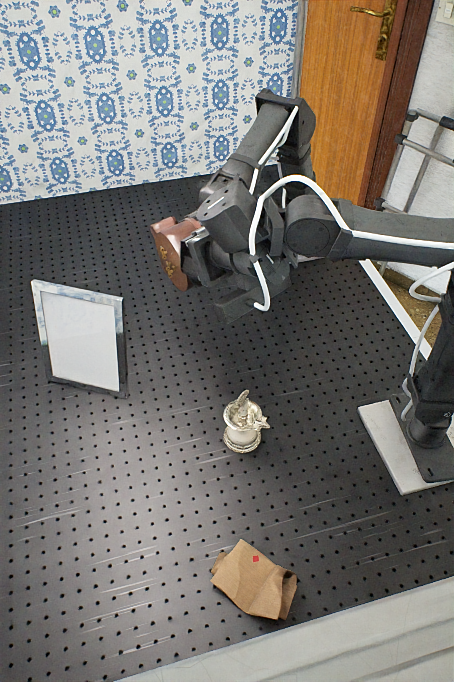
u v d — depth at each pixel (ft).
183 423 3.410
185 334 3.928
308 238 2.201
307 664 0.357
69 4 4.053
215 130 5.094
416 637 0.378
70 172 5.009
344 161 7.559
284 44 4.691
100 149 4.927
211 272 2.613
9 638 2.588
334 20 6.526
